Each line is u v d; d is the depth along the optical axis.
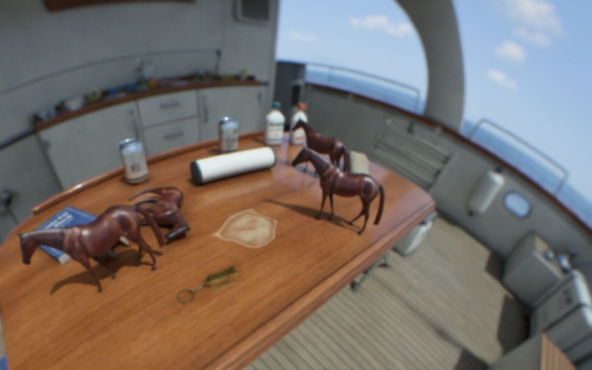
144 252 0.434
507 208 1.503
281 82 1.952
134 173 0.557
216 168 0.550
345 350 1.174
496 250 1.812
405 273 1.505
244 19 1.208
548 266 1.125
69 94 1.068
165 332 0.343
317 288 0.365
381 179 0.686
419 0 0.743
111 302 0.370
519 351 0.879
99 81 1.125
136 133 1.241
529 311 1.306
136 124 1.170
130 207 0.308
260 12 1.207
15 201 1.236
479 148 1.413
